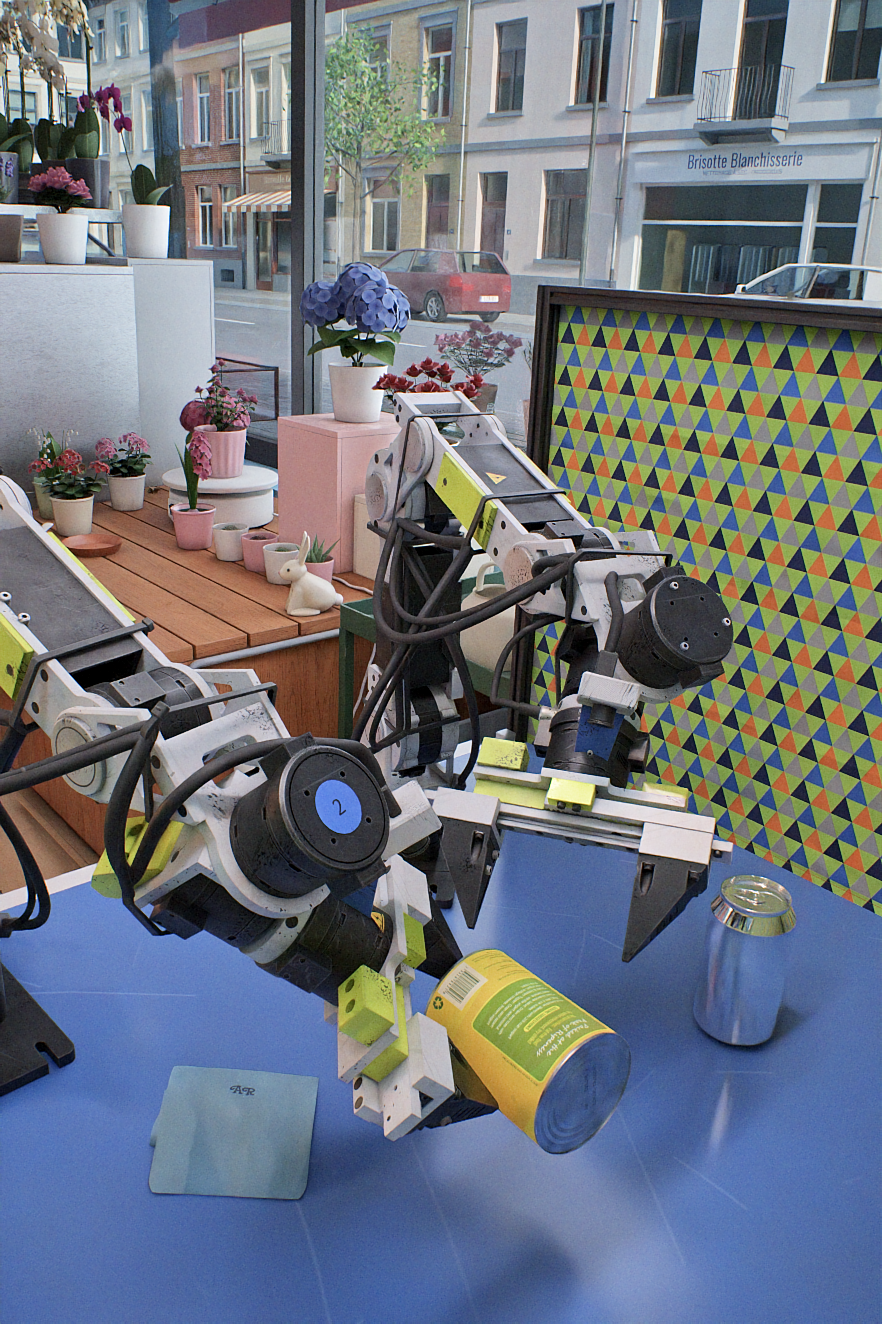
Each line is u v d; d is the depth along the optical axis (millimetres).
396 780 1069
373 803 508
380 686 801
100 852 2223
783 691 1063
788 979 930
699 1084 806
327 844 479
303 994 887
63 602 592
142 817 568
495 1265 652
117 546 2504
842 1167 733
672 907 649
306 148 3014
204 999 876
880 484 944
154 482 3218
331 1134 746
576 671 743
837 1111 783
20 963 908
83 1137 733
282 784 479
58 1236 657
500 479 836
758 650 1077
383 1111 524
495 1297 631
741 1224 686
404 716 1005
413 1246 662
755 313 984
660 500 1134
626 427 1149
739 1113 779
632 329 1117
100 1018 848
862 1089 806
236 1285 631
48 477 2767
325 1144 737
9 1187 690
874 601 970
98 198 3342
